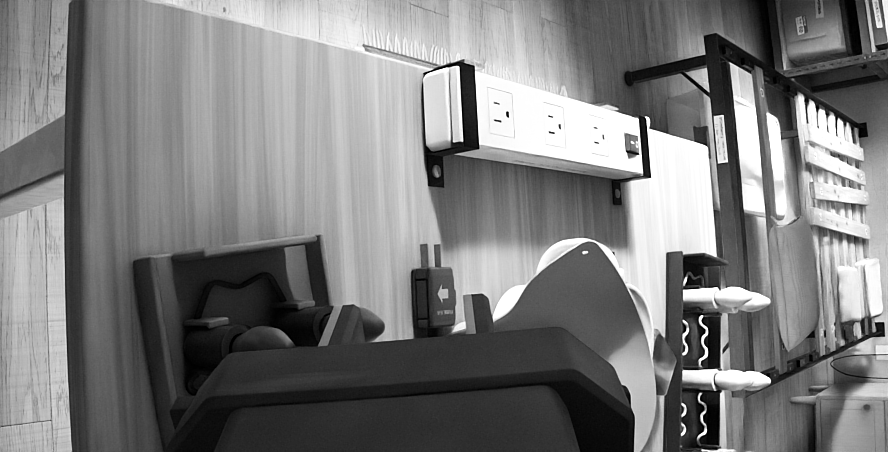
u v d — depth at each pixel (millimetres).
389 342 197
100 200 343
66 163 351
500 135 531
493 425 162
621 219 720
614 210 711
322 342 227
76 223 339
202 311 369
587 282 479
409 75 514
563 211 643
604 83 2234
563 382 176
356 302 459
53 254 1002
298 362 190
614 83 2283
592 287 481
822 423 3186
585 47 2170
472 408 169
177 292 364
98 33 348
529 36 1953
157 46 372
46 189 501
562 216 642
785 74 3303
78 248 337
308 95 445
